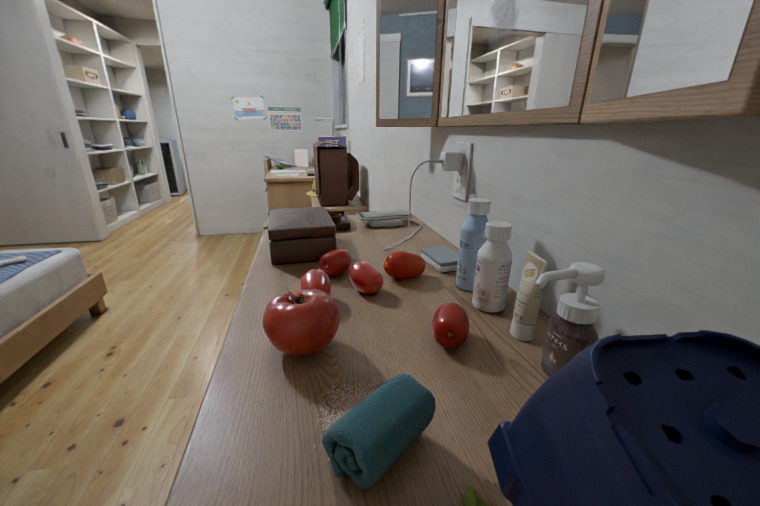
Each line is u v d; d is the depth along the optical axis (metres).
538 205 0.502
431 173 0.911
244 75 3.093
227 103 3.138
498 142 0.592
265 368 0.377
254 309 0.500
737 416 0.103
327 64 3.210
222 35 2.956
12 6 2.572
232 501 0.242
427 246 0.783
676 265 0.319
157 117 8.024
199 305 2.100
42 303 1.572
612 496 0.104
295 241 0.655
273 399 0.334
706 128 0.288
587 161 0.410
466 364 0.387
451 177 0.790
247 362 0.386
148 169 4.737
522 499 0.162
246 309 0.500
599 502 0.109
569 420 0.125
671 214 0.320
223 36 2.960
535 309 0.416
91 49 3.518
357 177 1.856
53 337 1.578
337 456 0.246
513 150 0.552
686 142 0.303
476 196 0.681
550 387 0.139
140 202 4.535
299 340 0.358
